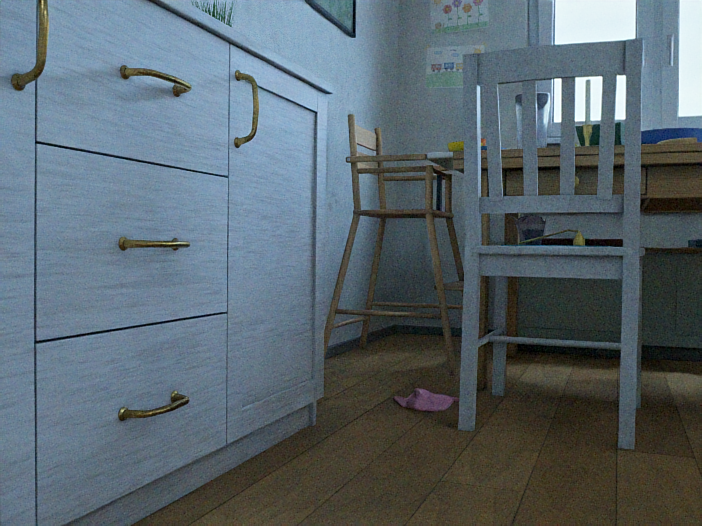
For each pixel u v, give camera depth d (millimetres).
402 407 1936
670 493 1263
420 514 1157
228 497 1225
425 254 3547
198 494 1237
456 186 3483
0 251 814
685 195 1969
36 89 861
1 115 811
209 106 1225
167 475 1182
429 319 3544
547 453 1511
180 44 1140
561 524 1119
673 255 2764
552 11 3378
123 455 1026
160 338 1106
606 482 1323
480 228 1724
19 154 837
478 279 1714
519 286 2982
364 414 1851
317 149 1666
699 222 3087
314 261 1672
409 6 3556
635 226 1562
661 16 3219
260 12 2219
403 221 3586
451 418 1815
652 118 3242
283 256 1525
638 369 1946
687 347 2753
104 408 986
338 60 2837
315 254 1671
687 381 2352
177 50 1133
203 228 1215
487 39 3415
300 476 1343
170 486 1190
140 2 1043
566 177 1609
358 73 3054
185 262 1167
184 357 1169
